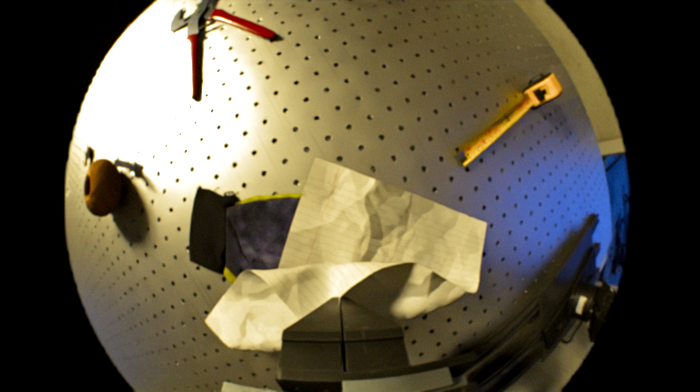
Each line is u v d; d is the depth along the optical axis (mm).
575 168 265
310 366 74
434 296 191
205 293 226
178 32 219
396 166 241
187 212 225
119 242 215
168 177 223
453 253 237
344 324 98
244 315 204
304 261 215
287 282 189
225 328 201
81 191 203
